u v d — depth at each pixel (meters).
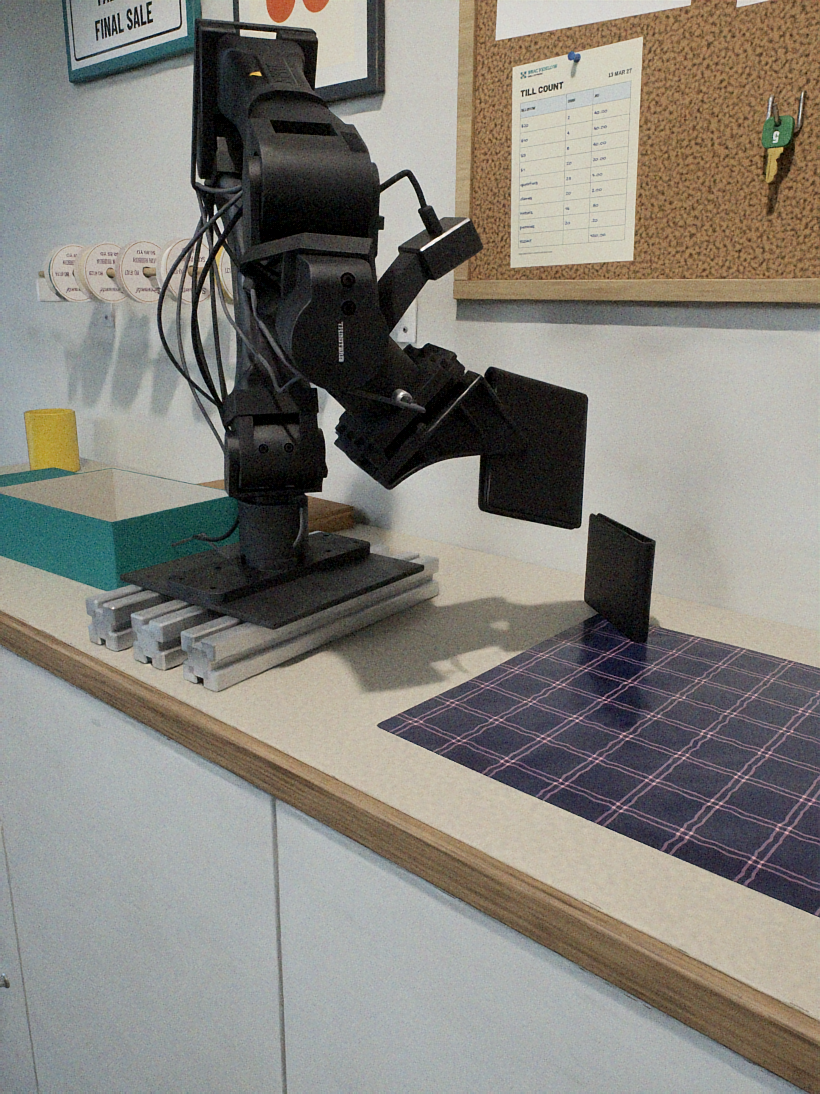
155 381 1.409
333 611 0.753
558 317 0.909
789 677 0.695
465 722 0.617
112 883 0.778
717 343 0.807
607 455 0.905
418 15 0.946
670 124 0.783
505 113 0.888
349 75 1.004
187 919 0.700
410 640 0.766
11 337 1.697
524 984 0.467
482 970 0.486
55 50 1.405
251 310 0.724
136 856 0.736
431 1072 0.534
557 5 0.829
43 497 1.050
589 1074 0.449
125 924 0.778
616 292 0.843
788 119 0.705
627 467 0.893
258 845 0.610
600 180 0.835
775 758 0.572
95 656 0.728
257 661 0.689
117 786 0.733
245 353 0.725
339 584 0.766
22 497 1.029
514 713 0.631
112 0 1.258
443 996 0.512
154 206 1.318
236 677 0.674
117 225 1.391
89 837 0.790
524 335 0.941
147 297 1.211
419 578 0.848
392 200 1.020
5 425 1.790
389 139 1.005
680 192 0.790
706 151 0.768
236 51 0.643
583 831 0.494
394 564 0.824
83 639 0.762
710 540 0.850
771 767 0.561
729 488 0.827
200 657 0.663
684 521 0.864
